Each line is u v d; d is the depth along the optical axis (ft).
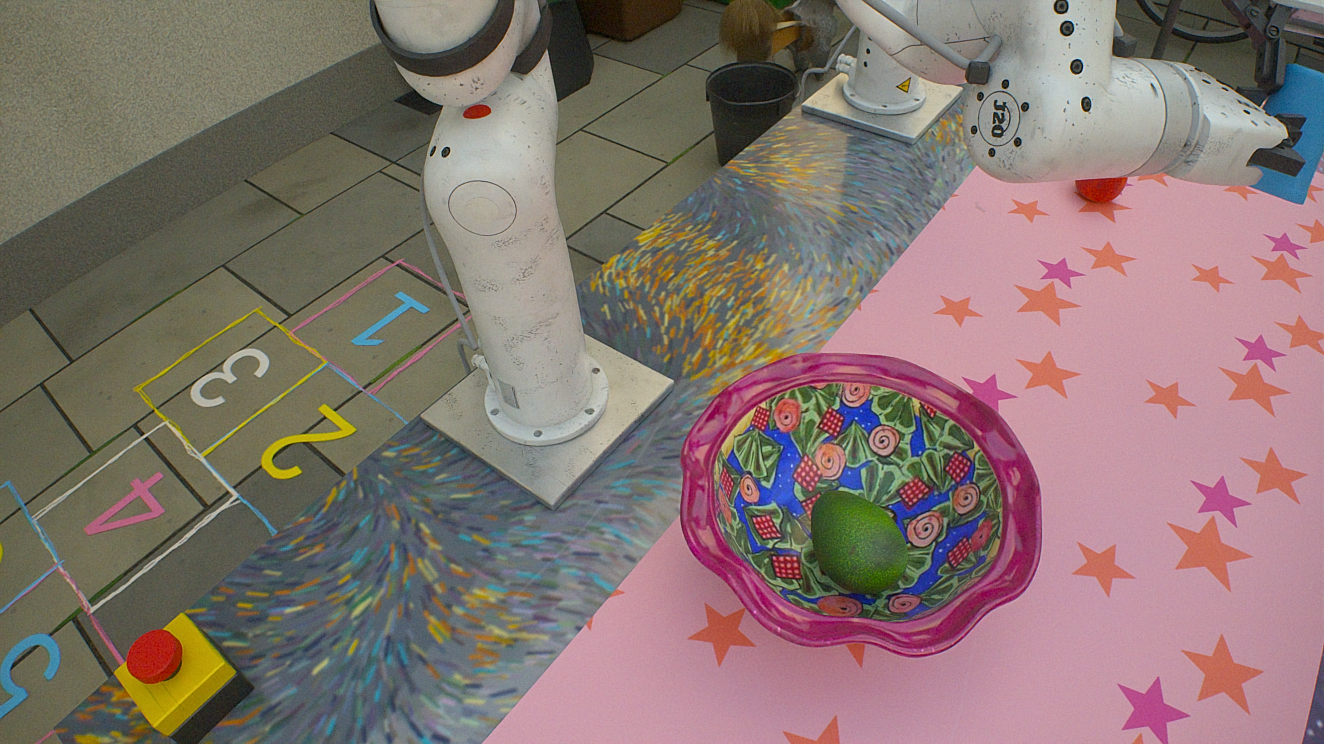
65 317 7.051
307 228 7.767
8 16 5.989
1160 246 3.003
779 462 2.226
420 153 8.646
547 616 2.082
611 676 1.951
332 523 2.322
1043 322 2.740
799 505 2.207
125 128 7.269
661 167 8.172
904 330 2.748
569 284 2.170
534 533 2.263
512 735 1.859
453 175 1.759
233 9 7.609
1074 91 1.320
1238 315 2.713
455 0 1.511
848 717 1.847
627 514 2.291
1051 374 2.568
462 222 1.844
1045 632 1.959
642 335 2.815
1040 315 2.765
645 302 2.939
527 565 2.192
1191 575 2.032
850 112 3.758
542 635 2.045
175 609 4.873
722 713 1.872
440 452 2.490
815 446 2.253
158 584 5.006
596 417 2.474
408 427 2.571
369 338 6.574
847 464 2.252
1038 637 1.951
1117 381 2.530
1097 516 2.184
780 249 3.116
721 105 7.444
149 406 6.165
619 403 2.538
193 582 5.011
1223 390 2.475
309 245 7.561
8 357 6.704
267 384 6.261
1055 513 2.201
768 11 8.433
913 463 2.176
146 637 1.800
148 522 5.359
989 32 1.409
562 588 2.137
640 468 2.404
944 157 3.520
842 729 1.828
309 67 8.587
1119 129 1.383
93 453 5.832
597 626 2.046
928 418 2.122
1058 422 2.427
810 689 1.901
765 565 2.035
